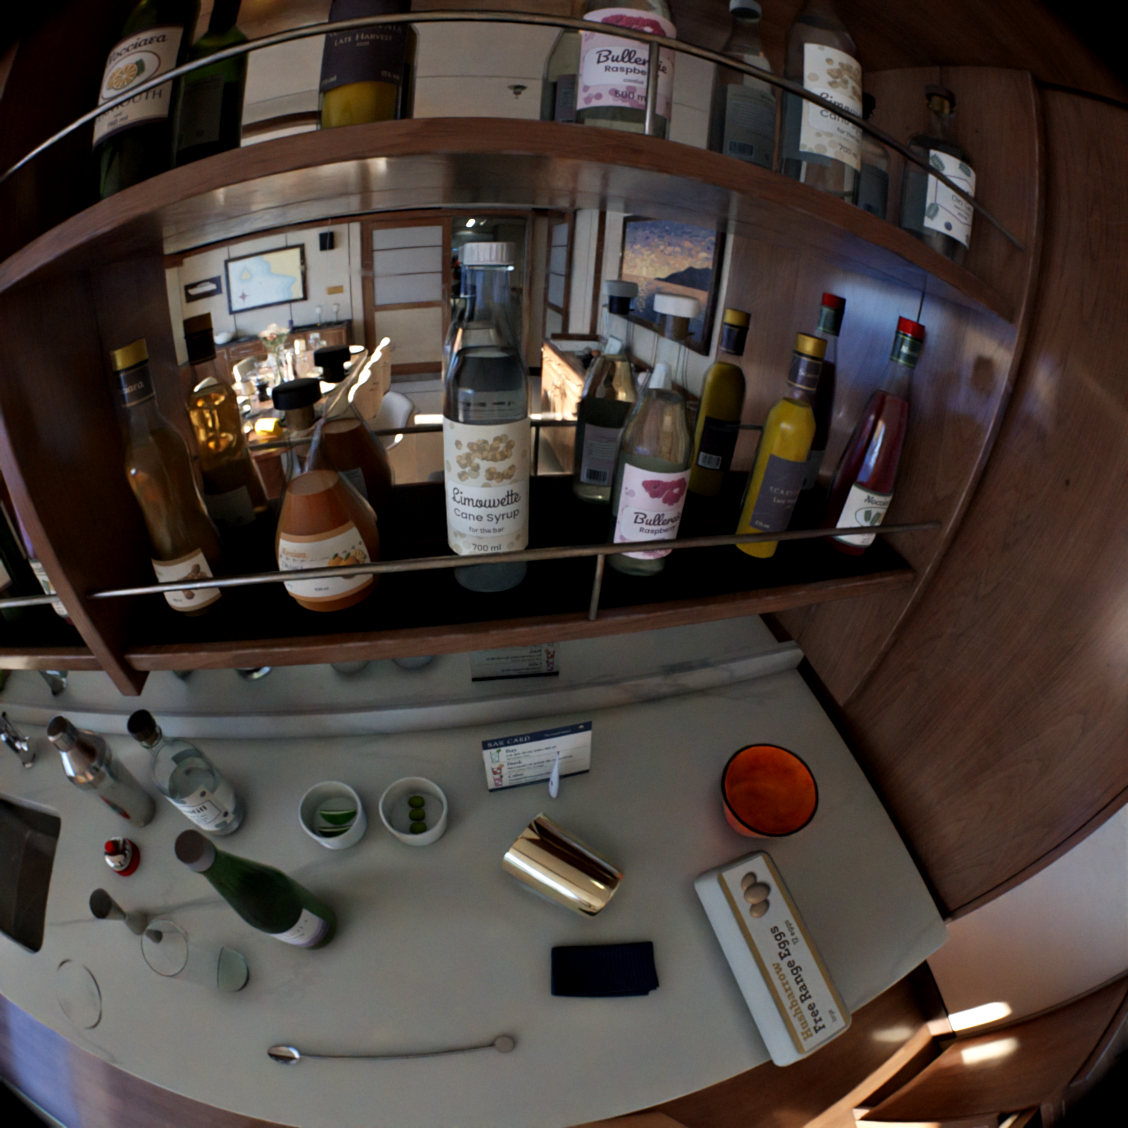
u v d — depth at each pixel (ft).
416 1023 1.129
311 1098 0.742
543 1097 0.915
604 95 0.661
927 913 1.347
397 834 1.667
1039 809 1.001
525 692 2.265
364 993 1.194
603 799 2.016
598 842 1.841
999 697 1.327
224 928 1.252
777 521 1.510
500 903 1.592
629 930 1.512
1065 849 0.800
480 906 1.574
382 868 1.655
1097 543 0.862
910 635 1.874
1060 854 0.816
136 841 1.418
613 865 1.573
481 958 1.391
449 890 1.617
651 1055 1.059
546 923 1.533
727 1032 1.107
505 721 2.332
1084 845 1.386
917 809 1.713
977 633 1.471
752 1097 2.051
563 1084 0.965
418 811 1.831
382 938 1.403
